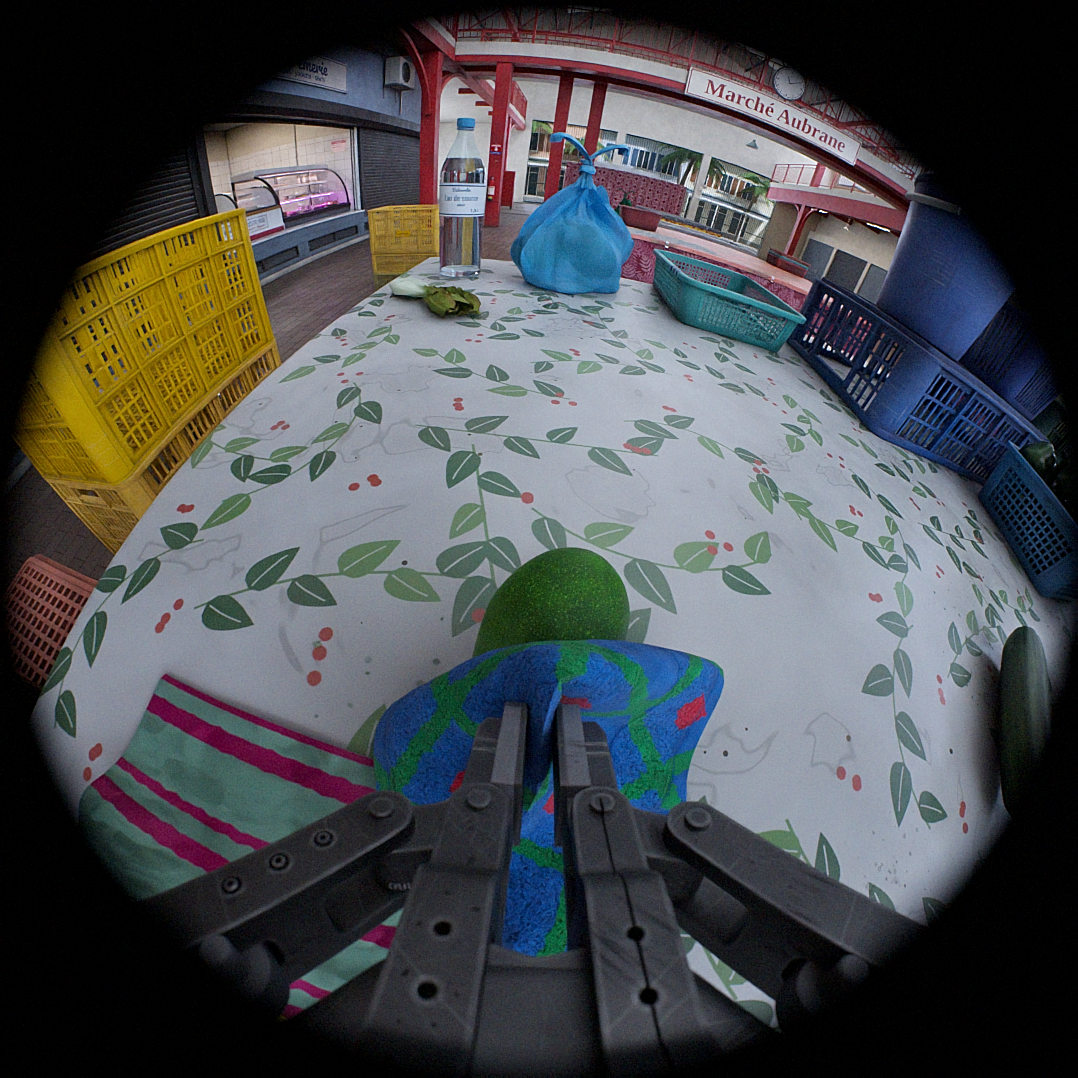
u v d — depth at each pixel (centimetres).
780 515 30.6
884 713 19.6
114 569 18.8
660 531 27.3
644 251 176.1
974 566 31.8
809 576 26.6
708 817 5.8
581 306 58.3
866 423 48.6
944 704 20.0
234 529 22.8
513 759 8.0
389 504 25.9
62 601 35.5
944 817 14.4
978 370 44.4
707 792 16.5
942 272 31.7
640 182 795.0
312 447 28.8
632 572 24.7
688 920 5.1
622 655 12.3
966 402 38.2
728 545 27.4
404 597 21.7
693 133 1097.1
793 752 17.9
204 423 96.4
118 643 15.9
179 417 55.5
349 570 22.2
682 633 22.3
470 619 21.4
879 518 33.4
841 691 20.5
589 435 33.5
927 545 32.3
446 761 12.8
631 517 27.8
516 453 30.7
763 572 26.2
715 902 5.4
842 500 34.0
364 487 26.6
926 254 32.6
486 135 1194.1
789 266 246.6
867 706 19.9
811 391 52.5
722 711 19.4
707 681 15.4
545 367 41.1
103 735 12.4
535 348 44.3
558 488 28.7
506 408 34.8
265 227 326.5
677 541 26.9
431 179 539.5
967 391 37.1
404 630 20.4
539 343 45.4
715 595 24.4
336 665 18.5
